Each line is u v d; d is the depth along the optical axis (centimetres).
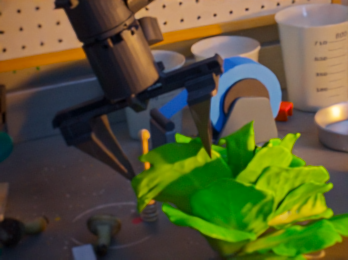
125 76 90.2
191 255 105.6
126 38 89.5
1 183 123.4
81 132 92.8
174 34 142.2
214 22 144.6
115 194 120.7
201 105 90.9
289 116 141.8
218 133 132.6
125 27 91.0
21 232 108.3
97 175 126.3
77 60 140.6
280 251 95.5
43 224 111.7
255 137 128.9
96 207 117.7
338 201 115.7
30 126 137.8
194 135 136.8
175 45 146.0
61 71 140.0
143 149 111.3
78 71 141.0
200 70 92.8
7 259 107.0
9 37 133.2
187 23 143.0
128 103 91.1
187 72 92.9
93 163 129.9
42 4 133.8
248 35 150.3
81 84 139.2
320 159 127.2
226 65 127.5
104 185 123.3
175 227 111.8
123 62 89.7
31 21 133.8
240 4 145.5
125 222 113.6
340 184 119.9
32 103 137.1
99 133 94.2
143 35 91.9
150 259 105.3
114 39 90.0
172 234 110.3
